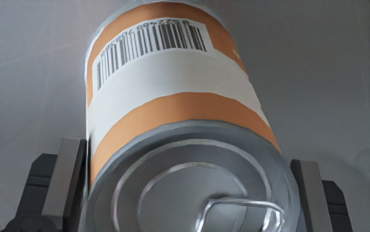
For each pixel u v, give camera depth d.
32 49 0.263
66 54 0.265
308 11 0.268
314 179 0.207
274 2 0.265
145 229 0.198
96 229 0.197
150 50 0.223
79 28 0.261
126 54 0.227
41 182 0.200
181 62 0.214
